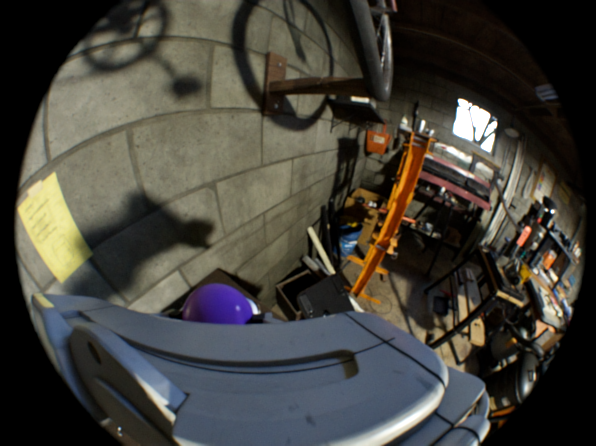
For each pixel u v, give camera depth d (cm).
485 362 42.5
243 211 57.0
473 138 121.6
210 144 35.7
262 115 46.2
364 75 21.4
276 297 117.3
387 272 154.1
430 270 145.9
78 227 10.8
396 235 93.6
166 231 33.0
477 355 53.4
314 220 125.5
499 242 131.4
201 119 30.0
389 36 27.9
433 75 108.8
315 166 93.0
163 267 34.2
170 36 10.2
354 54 75.2
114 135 13.9
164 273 34.7
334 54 58.6
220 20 15.0
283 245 95.2
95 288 14.7
